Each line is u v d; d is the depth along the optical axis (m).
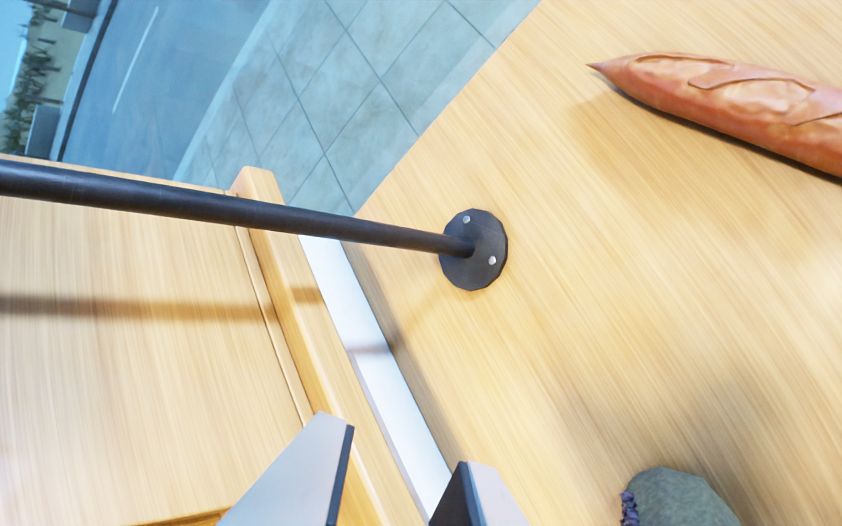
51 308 0.235
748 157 0.283
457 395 0.427
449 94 1.642
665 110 0.306
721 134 0.295
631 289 0.334
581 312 0.358
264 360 0.318
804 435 0.245
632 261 0.335
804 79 0.236
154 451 0.229
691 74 0.282
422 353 0.457
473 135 0.436
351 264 0.531
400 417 0.435
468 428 0.416
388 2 1.892
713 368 0.291
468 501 0.086
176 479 0.227
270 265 0.363
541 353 0.377
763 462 0.260
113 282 0.275
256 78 2.569
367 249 0.516
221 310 0.320
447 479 0.419
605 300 0.346
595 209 0.356
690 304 0.305
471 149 0.436
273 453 0.276
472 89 0.439
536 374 0.378
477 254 0.414
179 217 0.239
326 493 0.071
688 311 0.305
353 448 0.293
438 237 0.382
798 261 0.259
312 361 0.322
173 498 0.220
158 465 0.226
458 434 0.423
